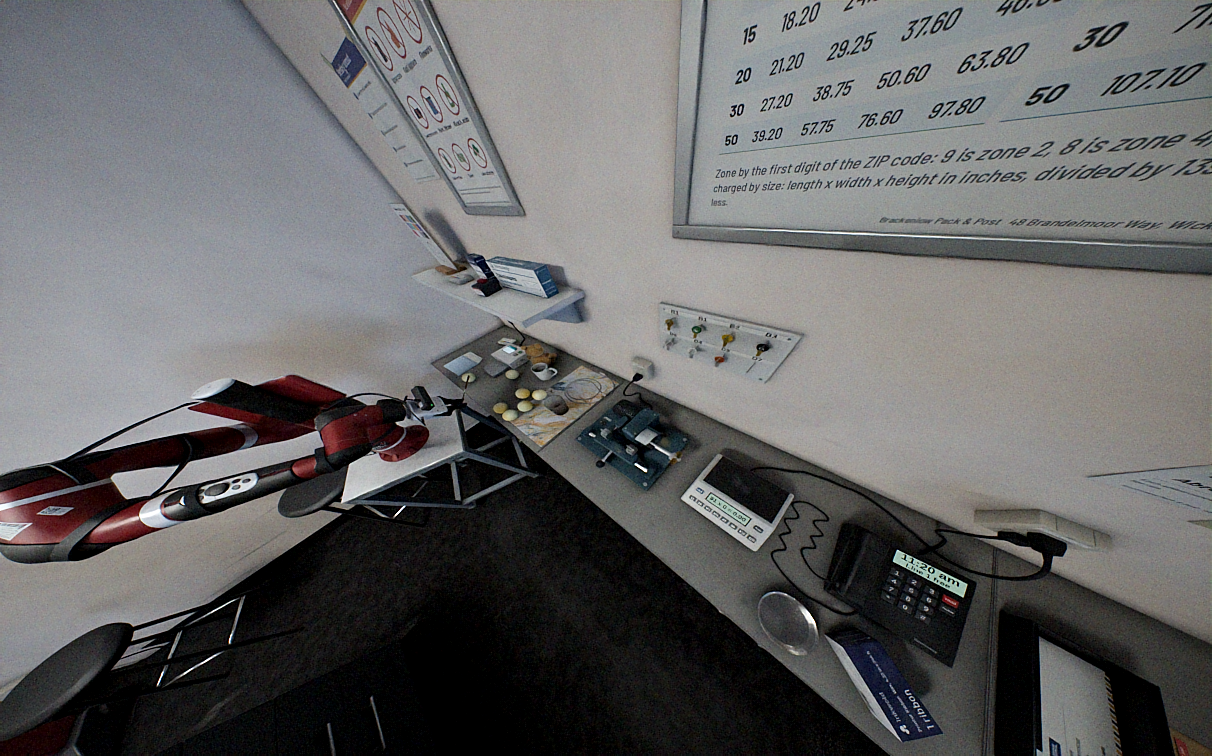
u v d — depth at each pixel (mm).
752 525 633
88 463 488
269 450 1162
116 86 583
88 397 773
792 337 441
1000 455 400
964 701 439
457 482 1552
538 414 1057
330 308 1042
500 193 611
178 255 748
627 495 770
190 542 1145
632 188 409
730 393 721
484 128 482
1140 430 283
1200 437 261
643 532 693
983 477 450
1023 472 400
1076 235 210
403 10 394
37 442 756
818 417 582
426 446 1056
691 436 885
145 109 616
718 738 884
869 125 227
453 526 1537
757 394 649
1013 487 431
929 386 380
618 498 767
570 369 1244
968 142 205
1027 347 284
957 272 270
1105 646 459
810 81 227
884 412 465
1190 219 179
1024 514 447
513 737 946
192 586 1247
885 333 358
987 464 426
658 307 607
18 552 421
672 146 331
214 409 670
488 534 1476
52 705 796
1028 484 411
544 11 299
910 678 463
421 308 1277
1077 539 402
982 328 293
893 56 196
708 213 367
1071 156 186
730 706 928
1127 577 439
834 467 707
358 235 983
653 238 461
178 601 1240
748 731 886
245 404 651
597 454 857
